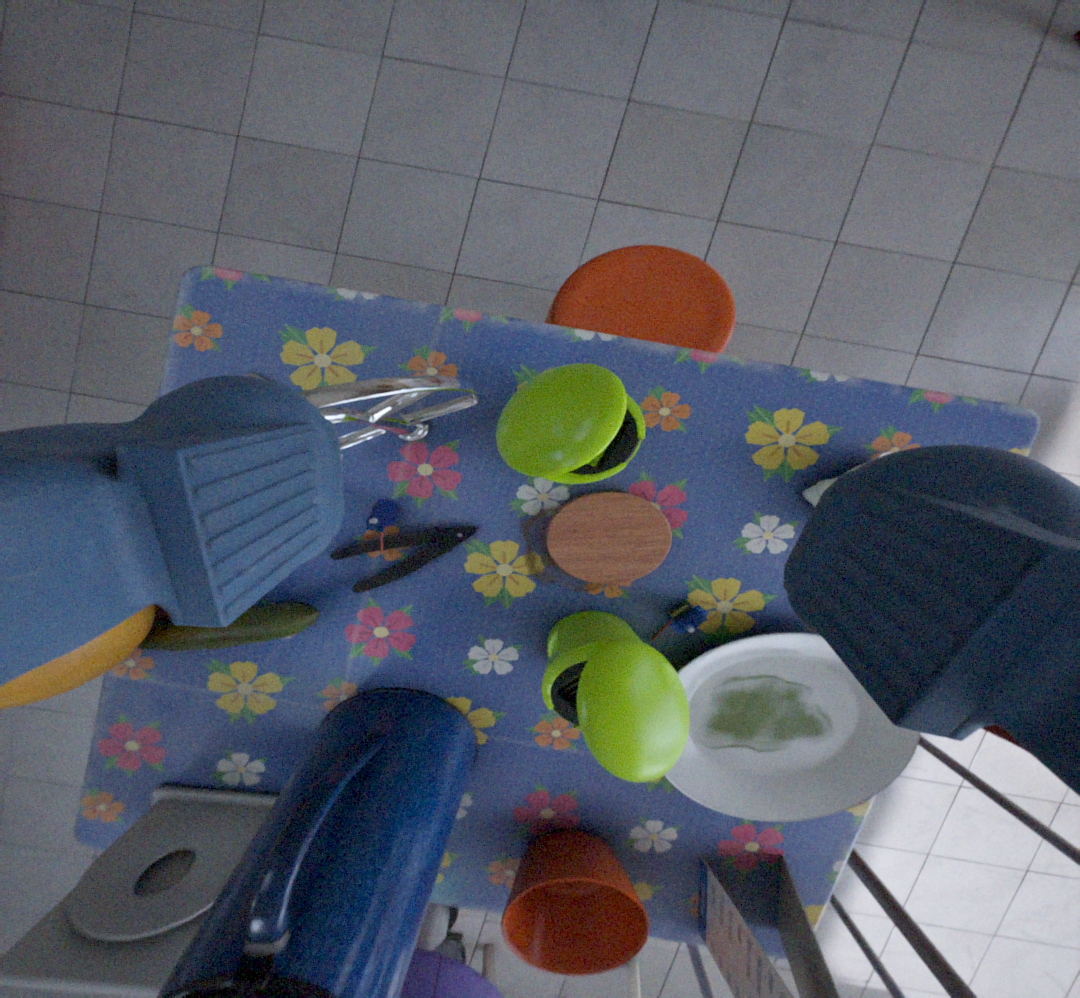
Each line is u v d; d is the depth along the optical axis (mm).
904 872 1170
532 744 322
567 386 188
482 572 307
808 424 291
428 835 227
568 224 980
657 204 972
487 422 294
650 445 294
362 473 299
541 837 322
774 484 297
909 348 1004
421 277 997
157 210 986
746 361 287
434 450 296
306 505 74
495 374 290
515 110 952
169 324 1016
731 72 939
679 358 287
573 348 287
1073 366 1005
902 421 290
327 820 212
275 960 155
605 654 227
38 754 1156
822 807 305
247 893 182
